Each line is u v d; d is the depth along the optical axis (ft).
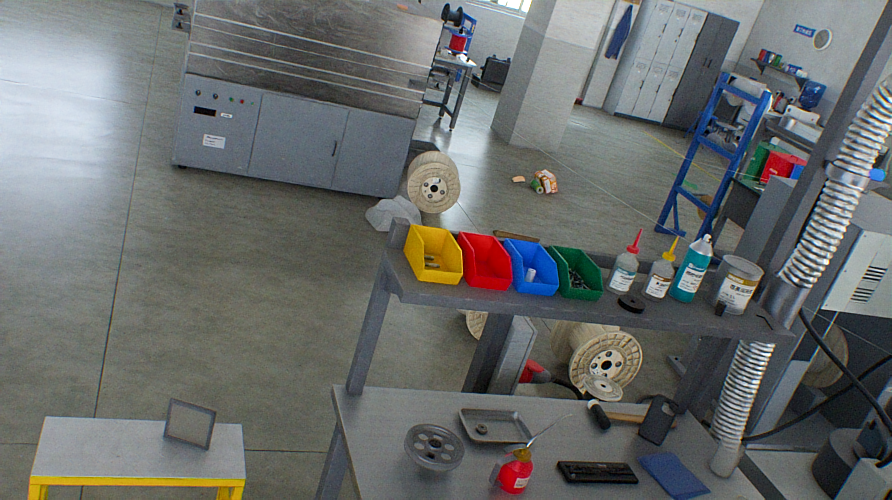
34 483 5.974
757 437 13.141
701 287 19.733
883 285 12.463
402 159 18.384
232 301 12.763
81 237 13.253
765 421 13.300
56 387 9.752
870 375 14.071
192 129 16.685
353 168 18.142
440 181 18.717
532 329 8.927
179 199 15.708
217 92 16.470
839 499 7.214
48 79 19.961
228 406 10.351
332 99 17.235
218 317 12.217
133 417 9.654
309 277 14.269
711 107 21.399
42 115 17.668
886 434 7.645
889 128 6.757
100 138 17.413
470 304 5.807
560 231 20.562
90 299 11.679
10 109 17.455
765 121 19.462
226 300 12.739
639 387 14.043
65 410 9.434
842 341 13.997
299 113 17.167
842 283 12.176
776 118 36.312
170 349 11.120
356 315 13.498
